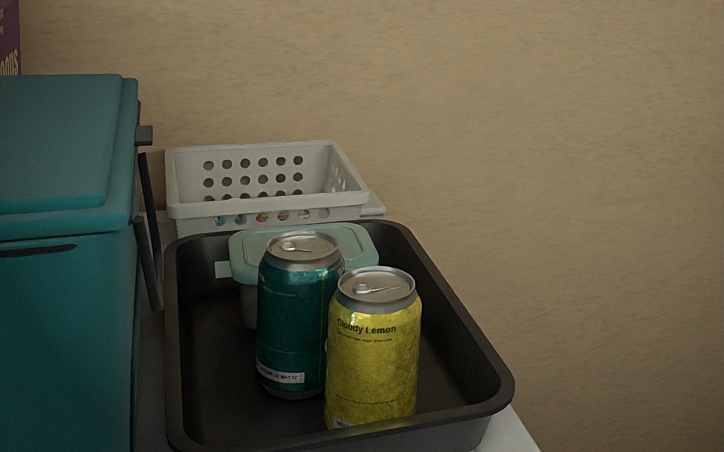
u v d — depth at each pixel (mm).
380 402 569
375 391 566
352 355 563
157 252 666
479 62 1117
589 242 1240
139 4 952
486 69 1123
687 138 1265
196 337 719
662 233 1285
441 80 1103
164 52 972
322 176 1030
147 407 627
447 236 1153
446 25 1090
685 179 1280
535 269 1216
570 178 1206
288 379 626
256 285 816
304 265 616
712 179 1298
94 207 455
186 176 973
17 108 607
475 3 1098
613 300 1277
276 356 625
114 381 477
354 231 858
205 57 990
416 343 583
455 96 1115
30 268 439
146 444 587
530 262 1210
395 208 1117
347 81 1057
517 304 1217
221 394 643
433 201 1135
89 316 456
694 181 1287
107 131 568
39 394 453
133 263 574
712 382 1381
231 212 817
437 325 722
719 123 1281
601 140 1212
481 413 562
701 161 1284
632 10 1186
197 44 983
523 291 1216
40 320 446
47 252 439
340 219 870
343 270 641
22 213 443
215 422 611
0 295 436
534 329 1236
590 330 1273
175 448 511
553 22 1145
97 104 630
